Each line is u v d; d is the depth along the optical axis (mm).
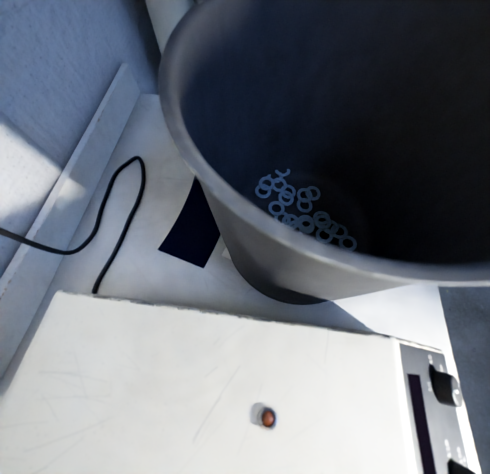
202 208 416
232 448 159
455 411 227
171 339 185
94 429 162
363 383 175
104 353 180
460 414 303
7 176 300
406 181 303
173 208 416
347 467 156
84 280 363
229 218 152
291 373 177
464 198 223
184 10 444
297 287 203
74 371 175
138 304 195
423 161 276
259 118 312
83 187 400
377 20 232
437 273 98
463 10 202
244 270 281
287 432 162
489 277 98
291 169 425
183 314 192
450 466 191
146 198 424
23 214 324
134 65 529
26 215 328
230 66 228
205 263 376
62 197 361
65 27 357
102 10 423
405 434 164
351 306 353
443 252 204
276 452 158
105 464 155
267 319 193
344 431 163
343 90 294
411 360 196
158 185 435
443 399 204
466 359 1072
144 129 491
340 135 346
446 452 193
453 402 200
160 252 383
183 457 157
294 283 192
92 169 416
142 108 516
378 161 333
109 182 429
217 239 393
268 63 256
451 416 218
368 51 254
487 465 931
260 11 213
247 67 245
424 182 277
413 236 275
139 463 155
